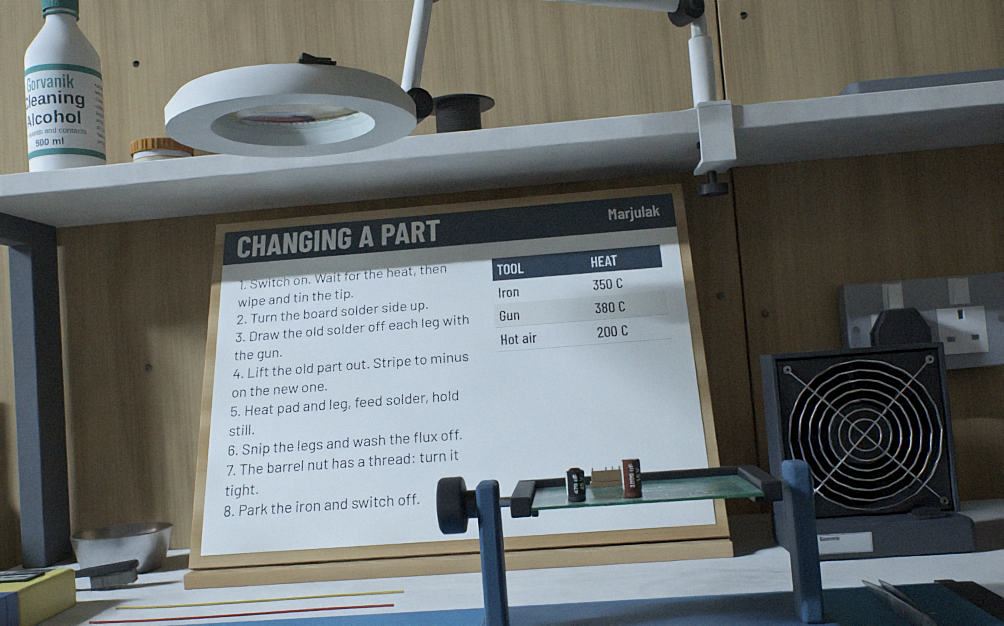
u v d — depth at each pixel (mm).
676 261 859
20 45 1033
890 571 668
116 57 1024
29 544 941
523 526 782
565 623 561
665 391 813
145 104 1019
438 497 538
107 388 1006
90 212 947
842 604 587
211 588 783
